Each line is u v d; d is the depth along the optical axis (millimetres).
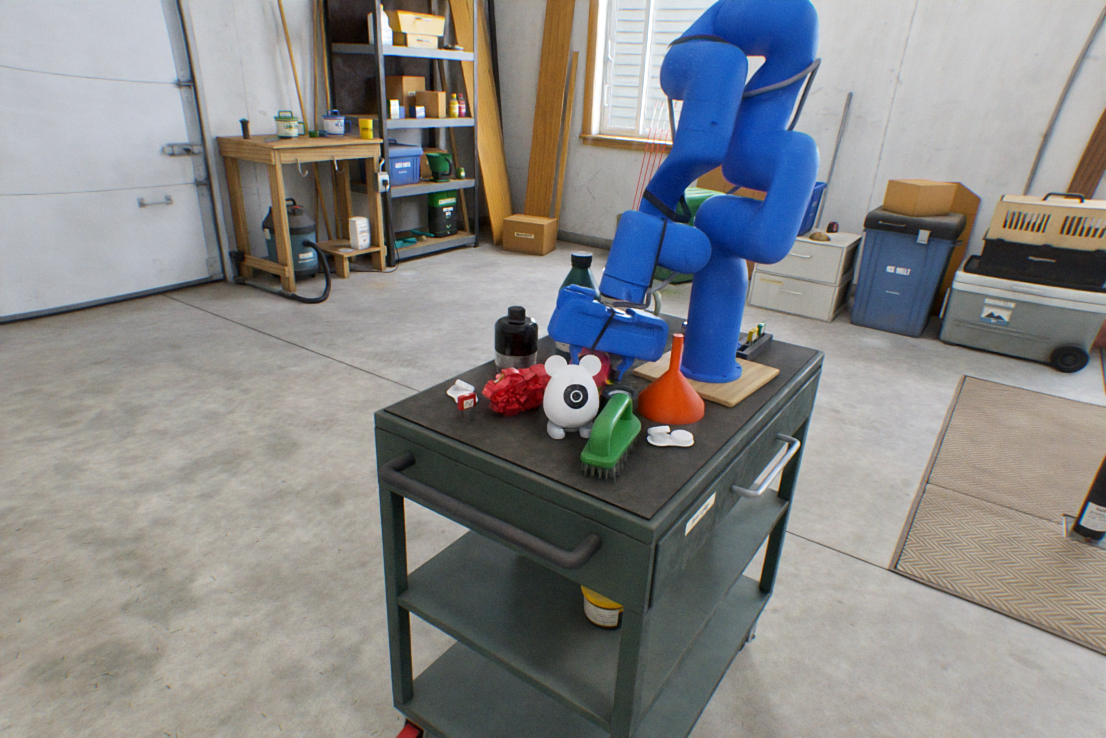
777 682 1635
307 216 4320
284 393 2926
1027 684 1678
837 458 2640
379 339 3559
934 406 3124
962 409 3087
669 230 1041
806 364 1355
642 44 5116
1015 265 3609
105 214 3700
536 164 5619
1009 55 3867
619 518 856
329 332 3615
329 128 4442
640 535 846
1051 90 3820
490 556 1322
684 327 1441
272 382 3020
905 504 2369
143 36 3639
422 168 5221
